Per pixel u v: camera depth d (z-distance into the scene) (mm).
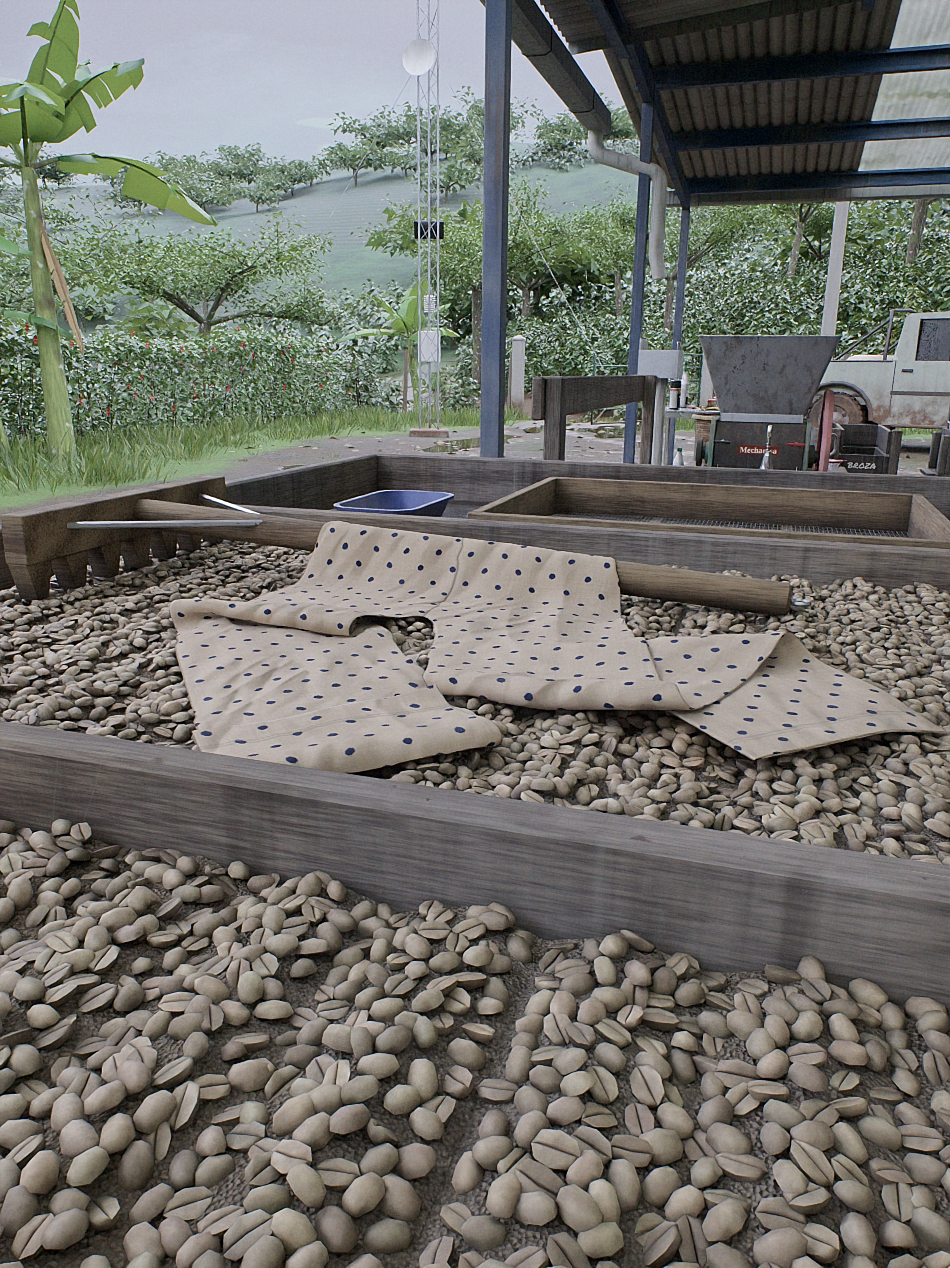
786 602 712
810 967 295
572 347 34818
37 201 9916
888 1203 221
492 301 2705
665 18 3954
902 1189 224
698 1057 266
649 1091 249
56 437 10238
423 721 477
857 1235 204
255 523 819
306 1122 230
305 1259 197
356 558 793
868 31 4481
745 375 2987
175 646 611
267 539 821
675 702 483
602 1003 276
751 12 3903
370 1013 276
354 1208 212
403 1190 219
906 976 294
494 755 467
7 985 286
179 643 616
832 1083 254
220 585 821
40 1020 270
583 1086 240
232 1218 208
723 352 2949
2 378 11110
